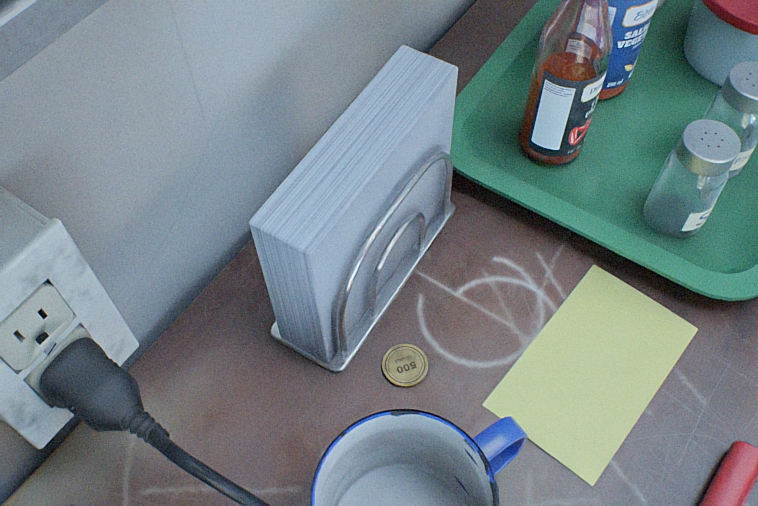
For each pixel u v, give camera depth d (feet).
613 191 1.721
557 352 1.512
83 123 1.123
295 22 1.464
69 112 1.089
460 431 1.158
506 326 1.550
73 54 1.043
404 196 1.359
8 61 0.675
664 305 1.571
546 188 1.713
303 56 1.549
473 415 1.446
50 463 1.406
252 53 1.396
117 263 1.359
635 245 1.568
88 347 1.111
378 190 1.293
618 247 1.566
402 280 1.599
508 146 1.799
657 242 1.628
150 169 1.309
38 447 1.180
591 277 1.609
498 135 1.816
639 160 1.770
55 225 0.975
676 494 1.357
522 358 1.508
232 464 1.401
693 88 1.897
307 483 1.379
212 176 1.482
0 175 1.038
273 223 1.186
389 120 1.302
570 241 1.663
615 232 1.587
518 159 1.777
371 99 1.331
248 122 1.496
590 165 1.764
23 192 1.088
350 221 1.242
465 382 1.484
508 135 1.818
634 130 1.822
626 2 1.610
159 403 1.469
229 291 1.606
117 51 1.110
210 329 1.556
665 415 1.440
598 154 1.782
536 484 1.372
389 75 1.363
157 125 1.268
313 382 1.489
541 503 1.353
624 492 1.361
